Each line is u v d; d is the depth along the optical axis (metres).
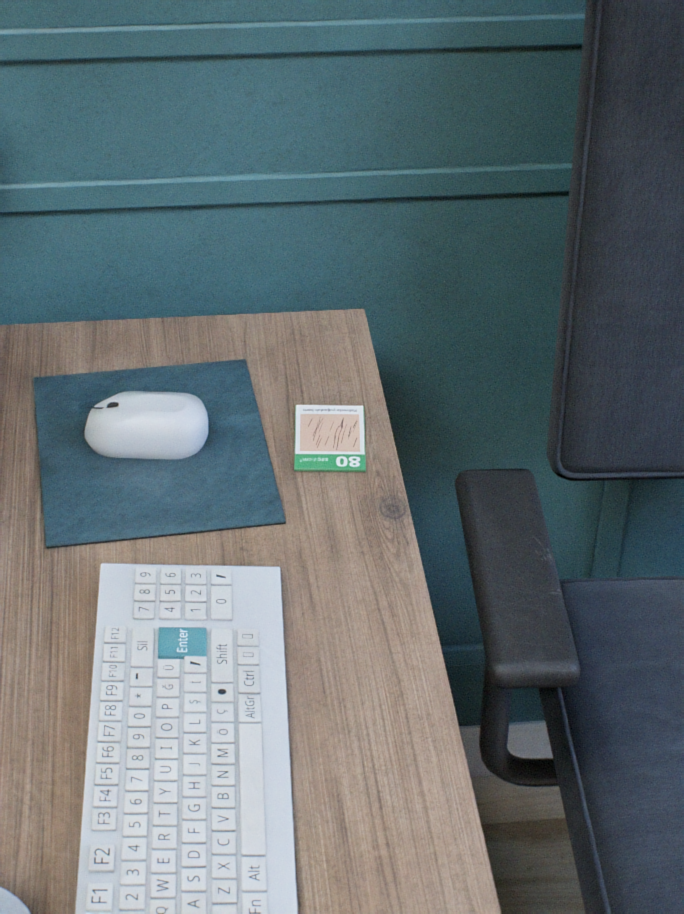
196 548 1.348
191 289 1.660
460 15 1.516
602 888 1.388
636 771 1.472
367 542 1.358
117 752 1.152
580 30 1.531
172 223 1.613
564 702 1.551
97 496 1.391
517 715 2.090
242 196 1.596
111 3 1.473
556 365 1.589
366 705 1.219
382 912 1.080
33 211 1.581
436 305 1.705
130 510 1.378
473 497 1.445
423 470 1.834
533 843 2.065
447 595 1.952
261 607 1.279
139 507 1.381
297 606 1.298
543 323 1.733
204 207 1.606
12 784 1.155
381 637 1.274
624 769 1.475
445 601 1.957
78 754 1.177
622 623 1.612
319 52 1.517
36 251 1.615
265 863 1.089
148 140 1.557
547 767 1.572
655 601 1.639
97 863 1.077
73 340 1.571
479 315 1.718
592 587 1.658
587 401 1.593
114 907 1.057
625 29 1.416
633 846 1.412
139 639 1.238
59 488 1.398
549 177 1.621
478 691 2.056
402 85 1.552
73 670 1.240
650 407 1.593
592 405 1.595
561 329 1.566
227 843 1.099
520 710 2.085
